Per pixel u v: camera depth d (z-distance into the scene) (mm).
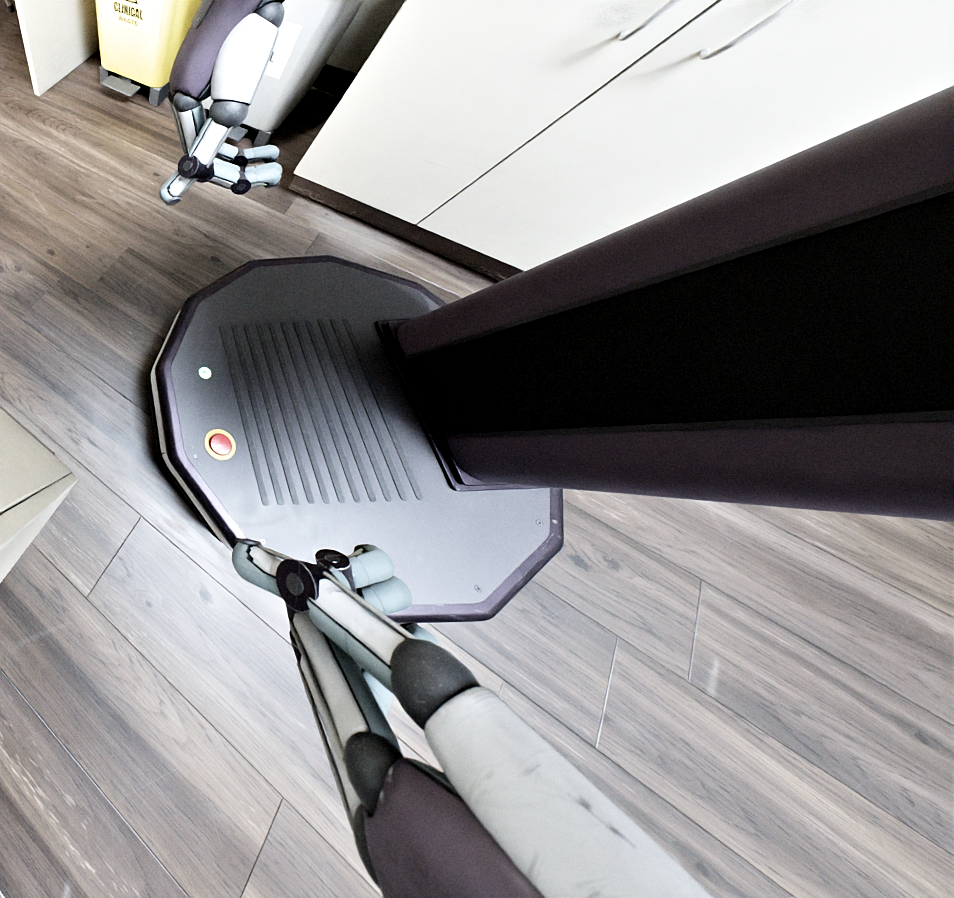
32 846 595
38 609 733
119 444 861
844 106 477
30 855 591
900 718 591
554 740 607
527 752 92
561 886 78
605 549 712
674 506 735
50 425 892
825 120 492
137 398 906
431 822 93
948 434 235
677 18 503
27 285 1076
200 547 760
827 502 283
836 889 525
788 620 651
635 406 373
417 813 95
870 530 697
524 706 626
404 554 540
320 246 1065
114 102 1421
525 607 683
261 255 1065
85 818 605
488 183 782
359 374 661
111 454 853
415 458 595
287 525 566
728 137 550
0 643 713
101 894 569
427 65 699
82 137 1345
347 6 846
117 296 1038
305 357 680
